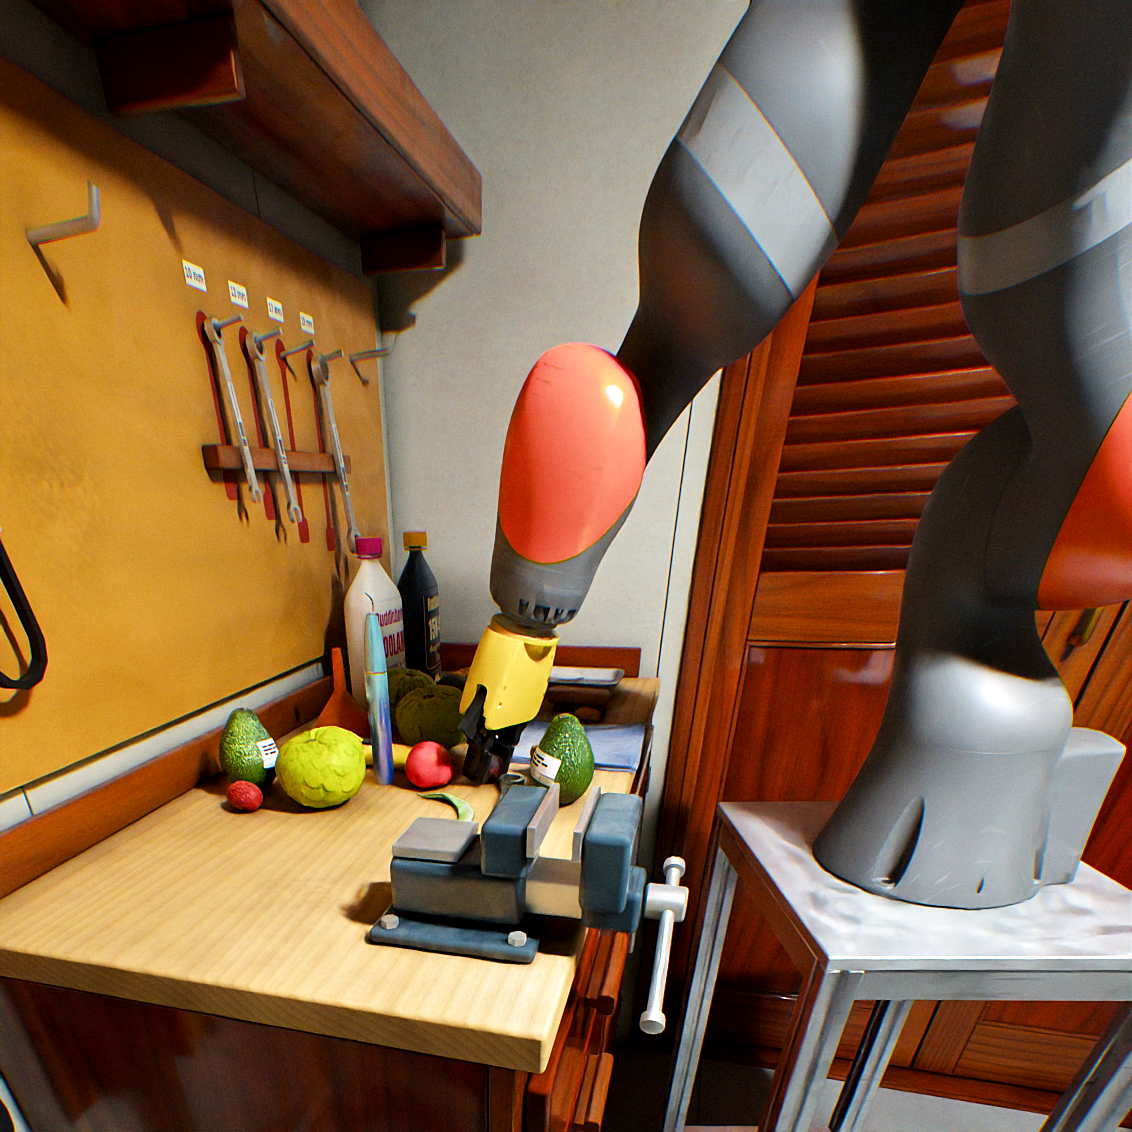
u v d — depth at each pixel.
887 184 1.035
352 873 0.674
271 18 0.613
